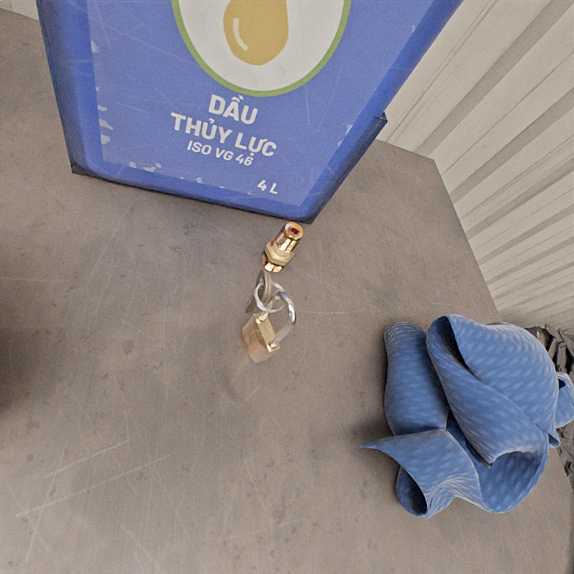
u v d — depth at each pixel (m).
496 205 0.563
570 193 0.547
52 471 0.144
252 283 0.233
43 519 0.136
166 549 0.146
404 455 0.174
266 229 0.262
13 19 0.266
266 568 0.157
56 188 0.210
